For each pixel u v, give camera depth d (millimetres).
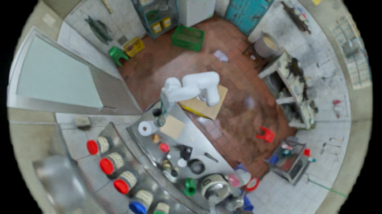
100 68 1162
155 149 1028
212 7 1792
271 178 1497
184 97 497
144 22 1541
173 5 1659
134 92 1908
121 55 1739
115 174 450
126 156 468
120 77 1819
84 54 855
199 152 1032
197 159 1022
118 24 1334
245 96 1925
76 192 106
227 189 790
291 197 745
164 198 441
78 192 113
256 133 1841
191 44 1844
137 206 297
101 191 290
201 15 1892
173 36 1844
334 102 703
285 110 1842
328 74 712
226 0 1604
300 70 1213
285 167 1144
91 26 891
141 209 296
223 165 1015
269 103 1916
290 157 1208
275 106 1909
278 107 1909
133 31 1741
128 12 1260
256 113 1888
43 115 172
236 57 2022
